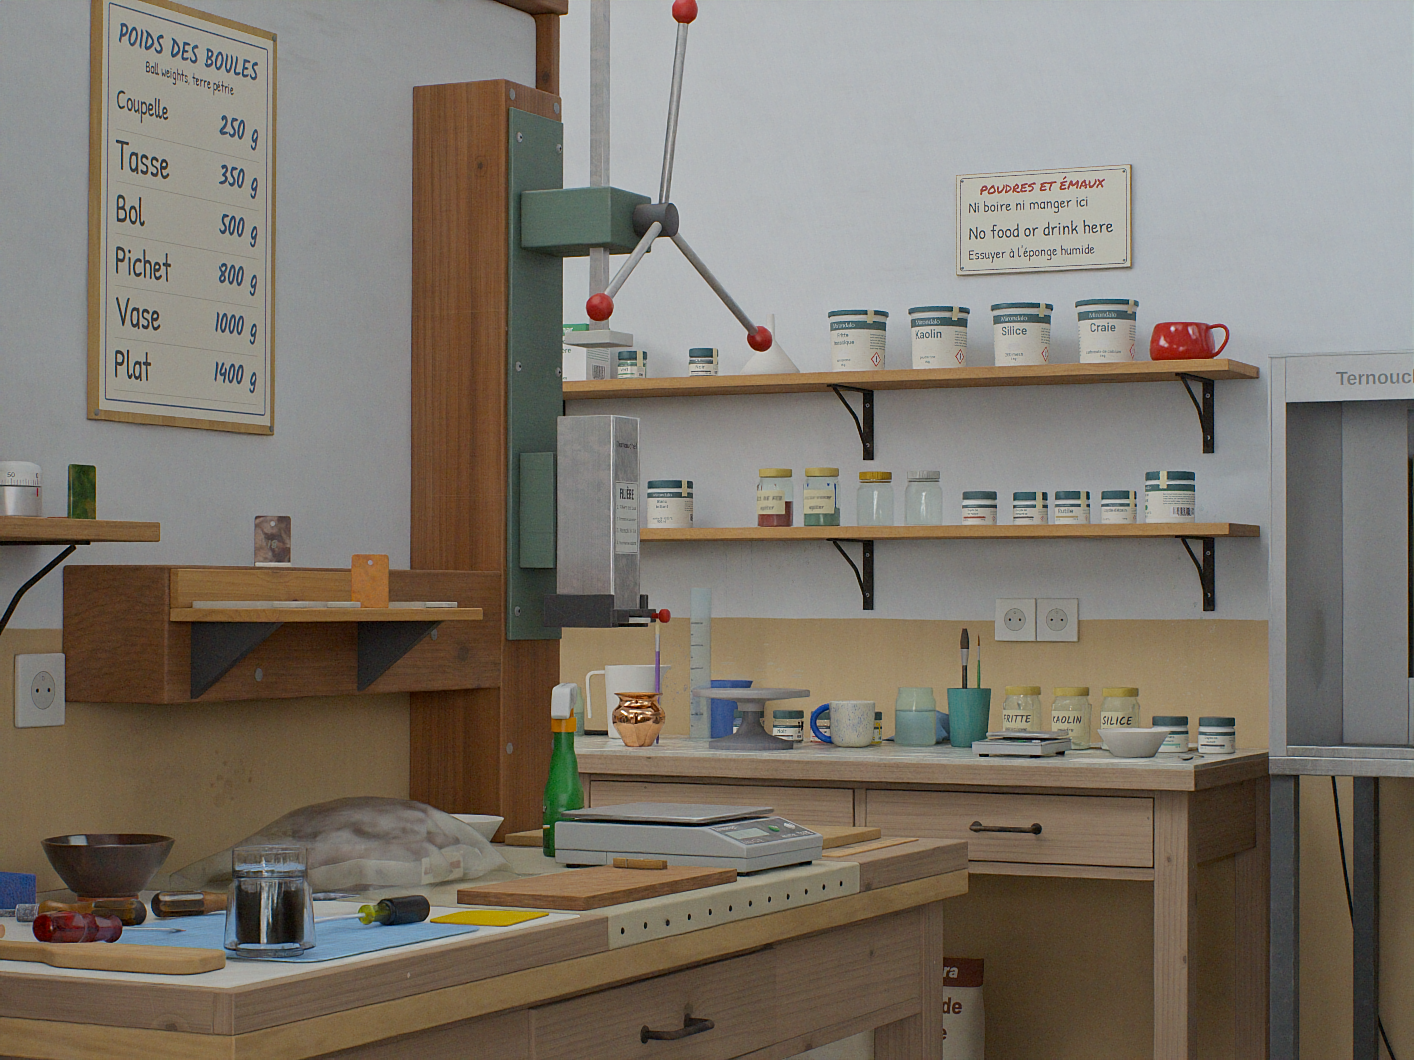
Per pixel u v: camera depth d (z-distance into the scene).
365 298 4.041
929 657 5.855
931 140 5.877
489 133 4.099
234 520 3.755
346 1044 2.685
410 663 3.852
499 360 4.084
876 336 5.767
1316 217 5.536
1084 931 5.703
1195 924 5.049
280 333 3.853
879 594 5.904
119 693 3.397
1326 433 5.221
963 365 5.710
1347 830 5.485
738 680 5.998
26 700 3.362
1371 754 4.794
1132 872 5.056
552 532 4.078
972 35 5.844
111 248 3.510
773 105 6.029
